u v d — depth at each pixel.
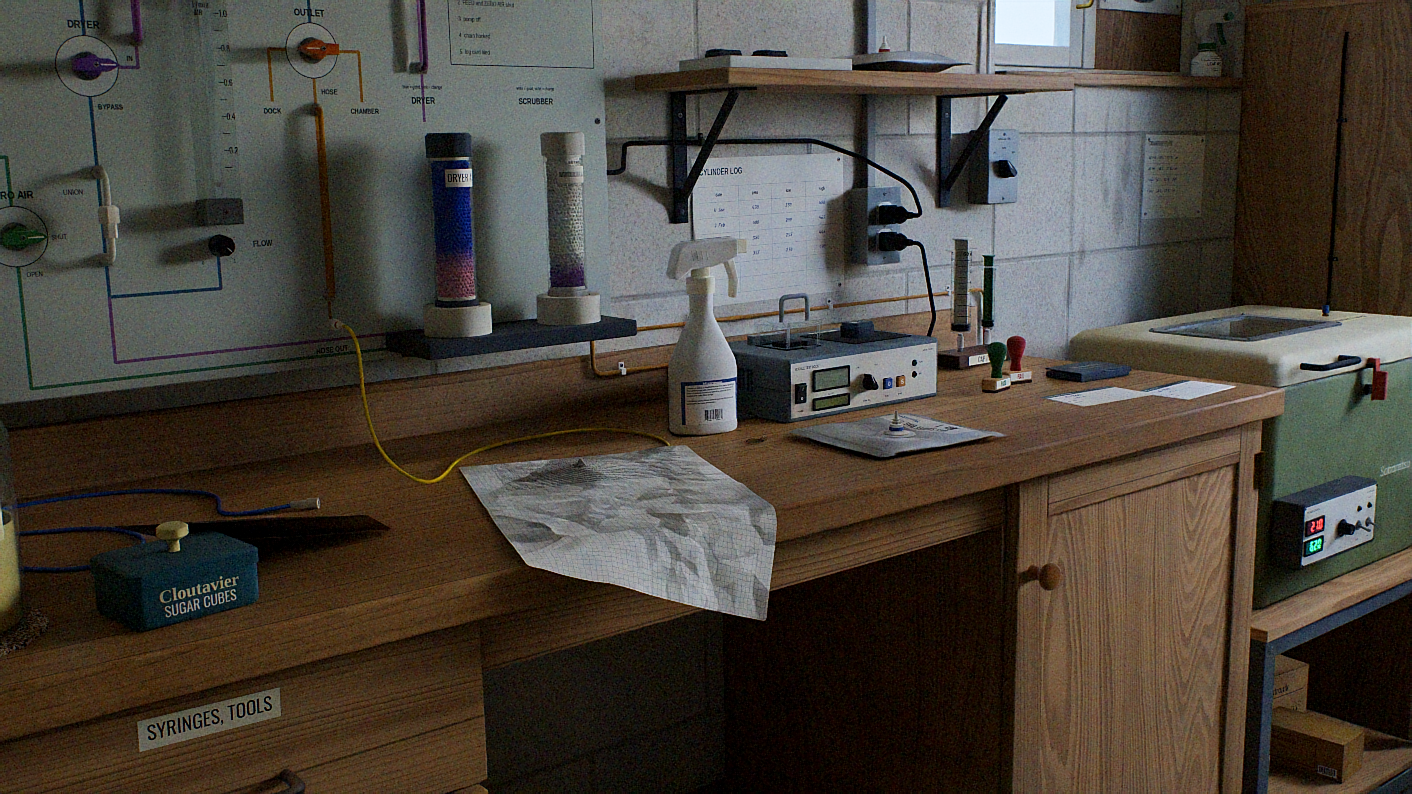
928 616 1.640
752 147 1.886
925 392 1.784
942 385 1.882
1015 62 2.322
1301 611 2.014
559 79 1.553
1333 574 2.136
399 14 1.423
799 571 1.341
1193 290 2.611
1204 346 2.010
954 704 1.625
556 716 1.802
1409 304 2.428
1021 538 1.524
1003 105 2.026
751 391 1.681
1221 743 1.869
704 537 1.199
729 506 1.257
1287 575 2.043
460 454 1.507
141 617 0.953
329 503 1.305
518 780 1.777
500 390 1.666
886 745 1.726
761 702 1.914
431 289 1.487
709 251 1.560
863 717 1.753
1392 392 2.157
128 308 1.292
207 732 0.966
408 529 1.209
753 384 1.676
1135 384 1.860
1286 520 1.963
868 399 1.719
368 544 1.164
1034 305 2.316
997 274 2.245
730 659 1.957
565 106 1.562
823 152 1.969
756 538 1.232
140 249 1.292
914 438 1.491
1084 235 2.377
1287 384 1.948
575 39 1.559
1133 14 2.539
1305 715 2.348
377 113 1.422
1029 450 1.484
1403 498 2.250
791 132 1.927
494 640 1.131
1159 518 1.701
